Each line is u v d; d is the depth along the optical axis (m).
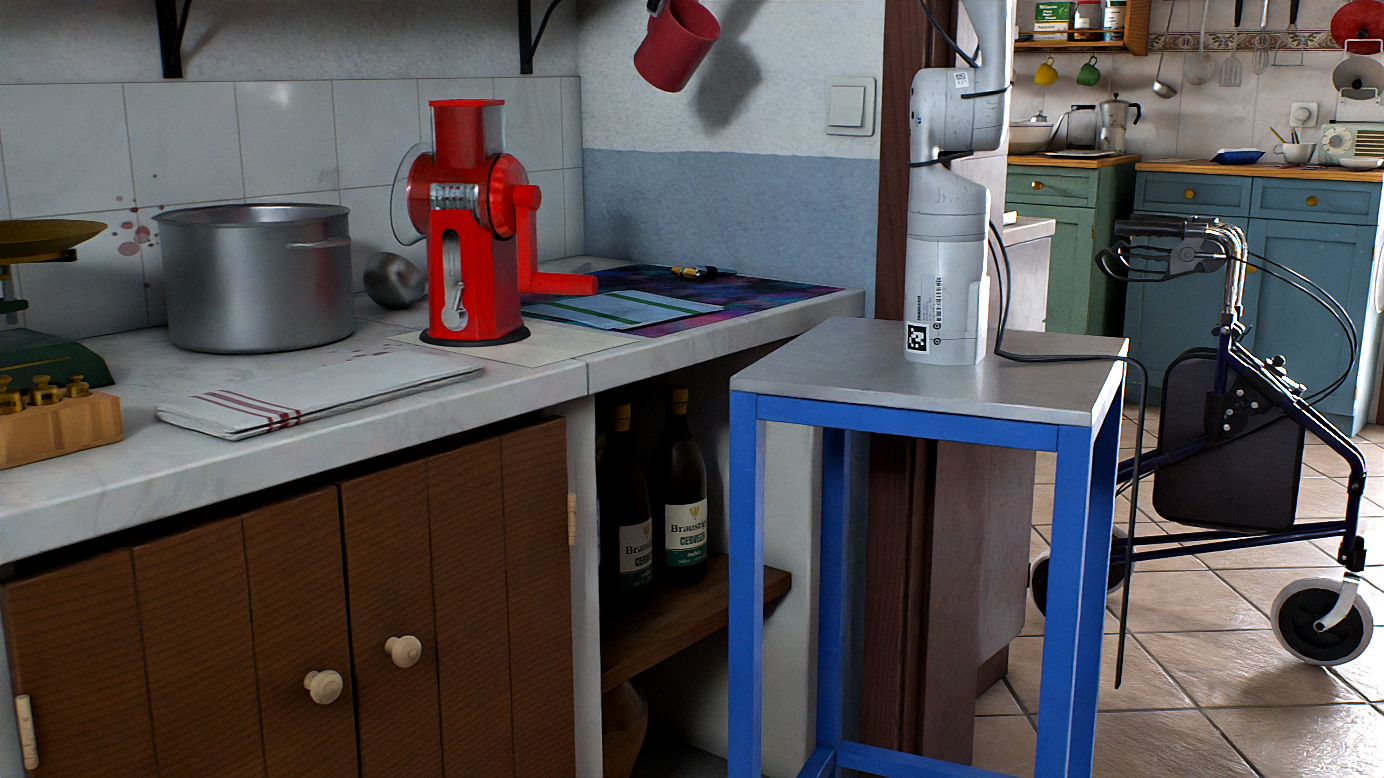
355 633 1.233
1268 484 2.536
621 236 2.150
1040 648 2.658
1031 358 1.490
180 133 1.598
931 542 1.935
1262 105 4.327
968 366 1.460
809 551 1.918
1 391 1.061
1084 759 1.725
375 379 1.284
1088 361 1.482
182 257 1.435
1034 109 4.828
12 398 1.060
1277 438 2.512
